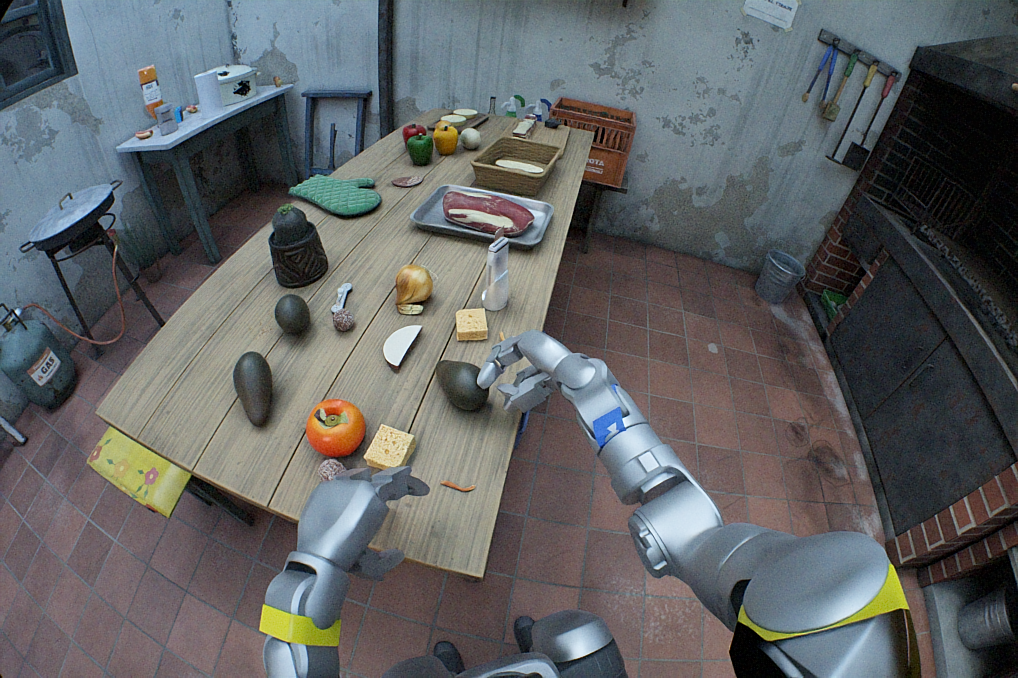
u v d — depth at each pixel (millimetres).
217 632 708
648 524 292
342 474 374
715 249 2412
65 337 1042
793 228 2206
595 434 366
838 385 1890
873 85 1486
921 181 1668
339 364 578
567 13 1547
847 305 1925
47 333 824
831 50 1390
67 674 376
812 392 1814
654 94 1799
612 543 1182
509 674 330
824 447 1583
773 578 145
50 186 793
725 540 220
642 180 2162
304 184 897
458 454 520
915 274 1399
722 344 1930
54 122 702
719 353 1880
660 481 327
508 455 533
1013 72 756
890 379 1503
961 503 952
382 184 992
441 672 412
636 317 1948
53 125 703
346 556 281
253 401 457
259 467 435
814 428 1651
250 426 470
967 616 920
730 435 1551
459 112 1425
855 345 1804
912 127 1480
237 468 424
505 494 1237
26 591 439
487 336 675
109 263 1265
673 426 1538
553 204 1042
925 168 1609
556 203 1049
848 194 1965
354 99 1922
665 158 2046
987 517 825
